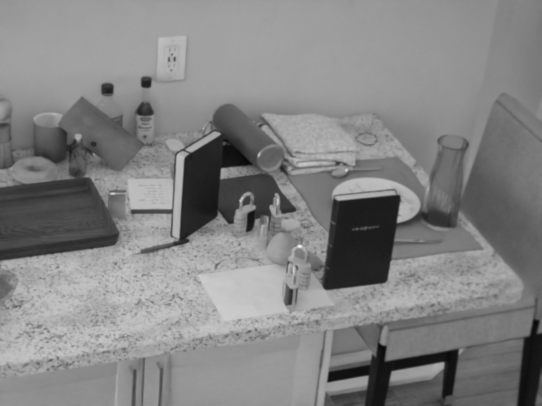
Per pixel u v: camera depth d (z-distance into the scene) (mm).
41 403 3055
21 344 2664
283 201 3148
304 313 2797
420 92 3557
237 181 3172
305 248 2817
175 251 2961
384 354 3272
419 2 3406
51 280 2848
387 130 3468
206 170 2968
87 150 3207
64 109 3278
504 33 3585
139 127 3304
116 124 3165
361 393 4060
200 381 3159
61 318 2740
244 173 3253
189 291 2840
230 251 2972
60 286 2831
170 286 2852
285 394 3261
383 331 3239
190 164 2903
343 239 2806
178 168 2901
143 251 2942
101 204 3061
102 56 3230
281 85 3420
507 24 3577
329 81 3456
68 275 2866
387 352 3260
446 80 3560
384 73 3492
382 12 3391
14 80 3197
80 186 3143
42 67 3200
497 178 3494
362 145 3397
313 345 3191
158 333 2715
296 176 3247
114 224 2979
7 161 3207
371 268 2868
